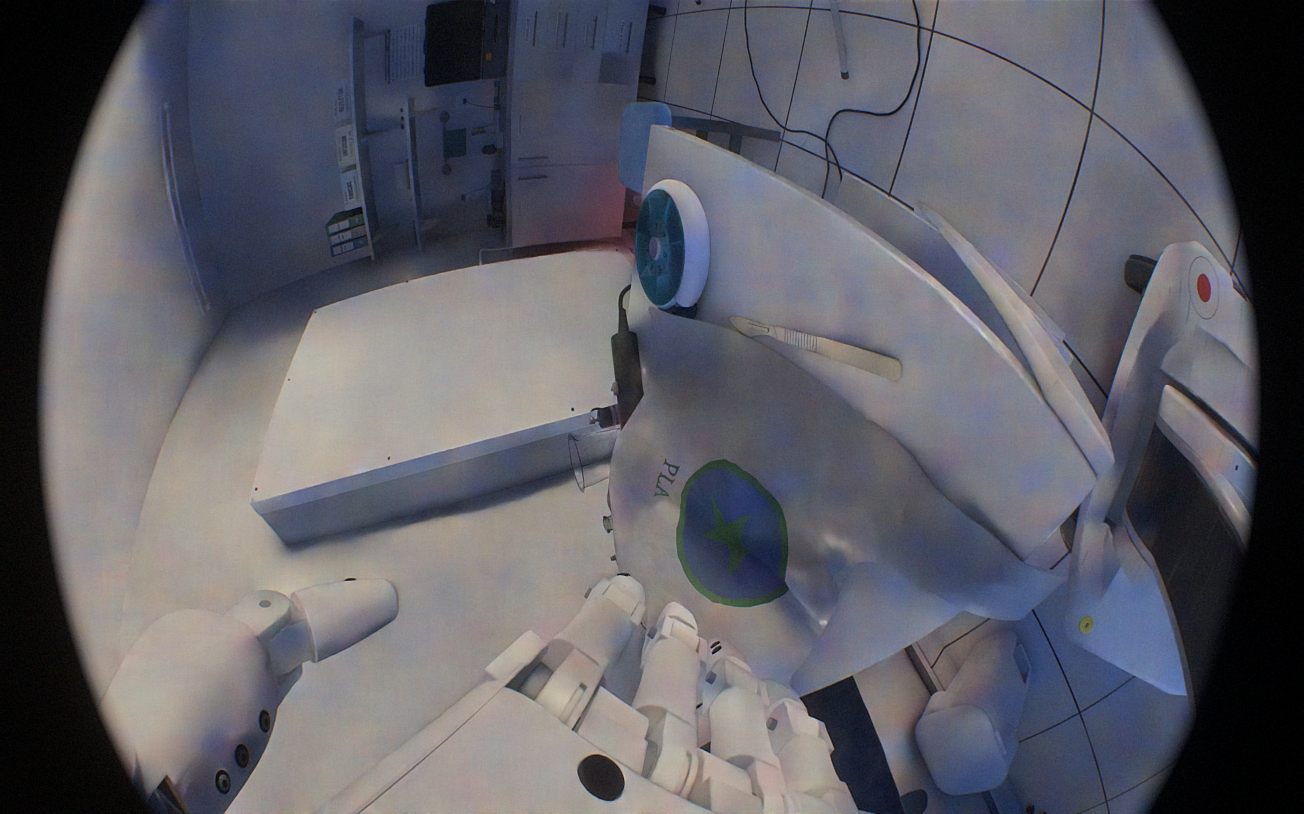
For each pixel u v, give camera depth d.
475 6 1.142
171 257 0.538
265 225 1.167
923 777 0.472
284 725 0.337
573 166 1.679
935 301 0.132
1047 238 0.377
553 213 1.795
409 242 1.852
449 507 0.860
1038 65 0.231
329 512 0.660
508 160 1.486
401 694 0.526
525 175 1.593
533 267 1.360
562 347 1.056
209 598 0.389
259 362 1.017
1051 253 0.377
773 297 0.237
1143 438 0.136
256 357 1.031
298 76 0.829
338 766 0.351
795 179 1.016
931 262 0.384
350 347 0.915
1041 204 0.367
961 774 0.350
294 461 0.611
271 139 0.922
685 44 1.282
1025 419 0.096
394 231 1.755
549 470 0.967
